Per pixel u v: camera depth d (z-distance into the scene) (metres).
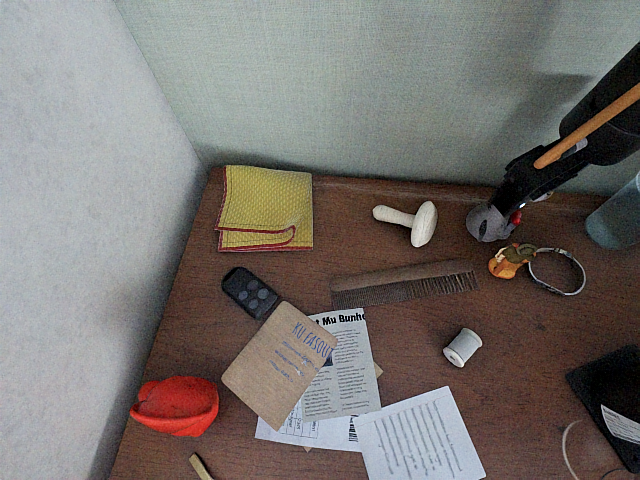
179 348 0.348
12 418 0.225
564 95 0.326
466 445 0.304
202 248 0.403
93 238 0.285
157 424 0.243
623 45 0.278
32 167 0.225
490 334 0.352
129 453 0.304
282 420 0.308
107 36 0.282
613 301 0.367
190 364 0.340
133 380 0.360
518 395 0.324
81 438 0.290
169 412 0.252
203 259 0.396
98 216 0.289
